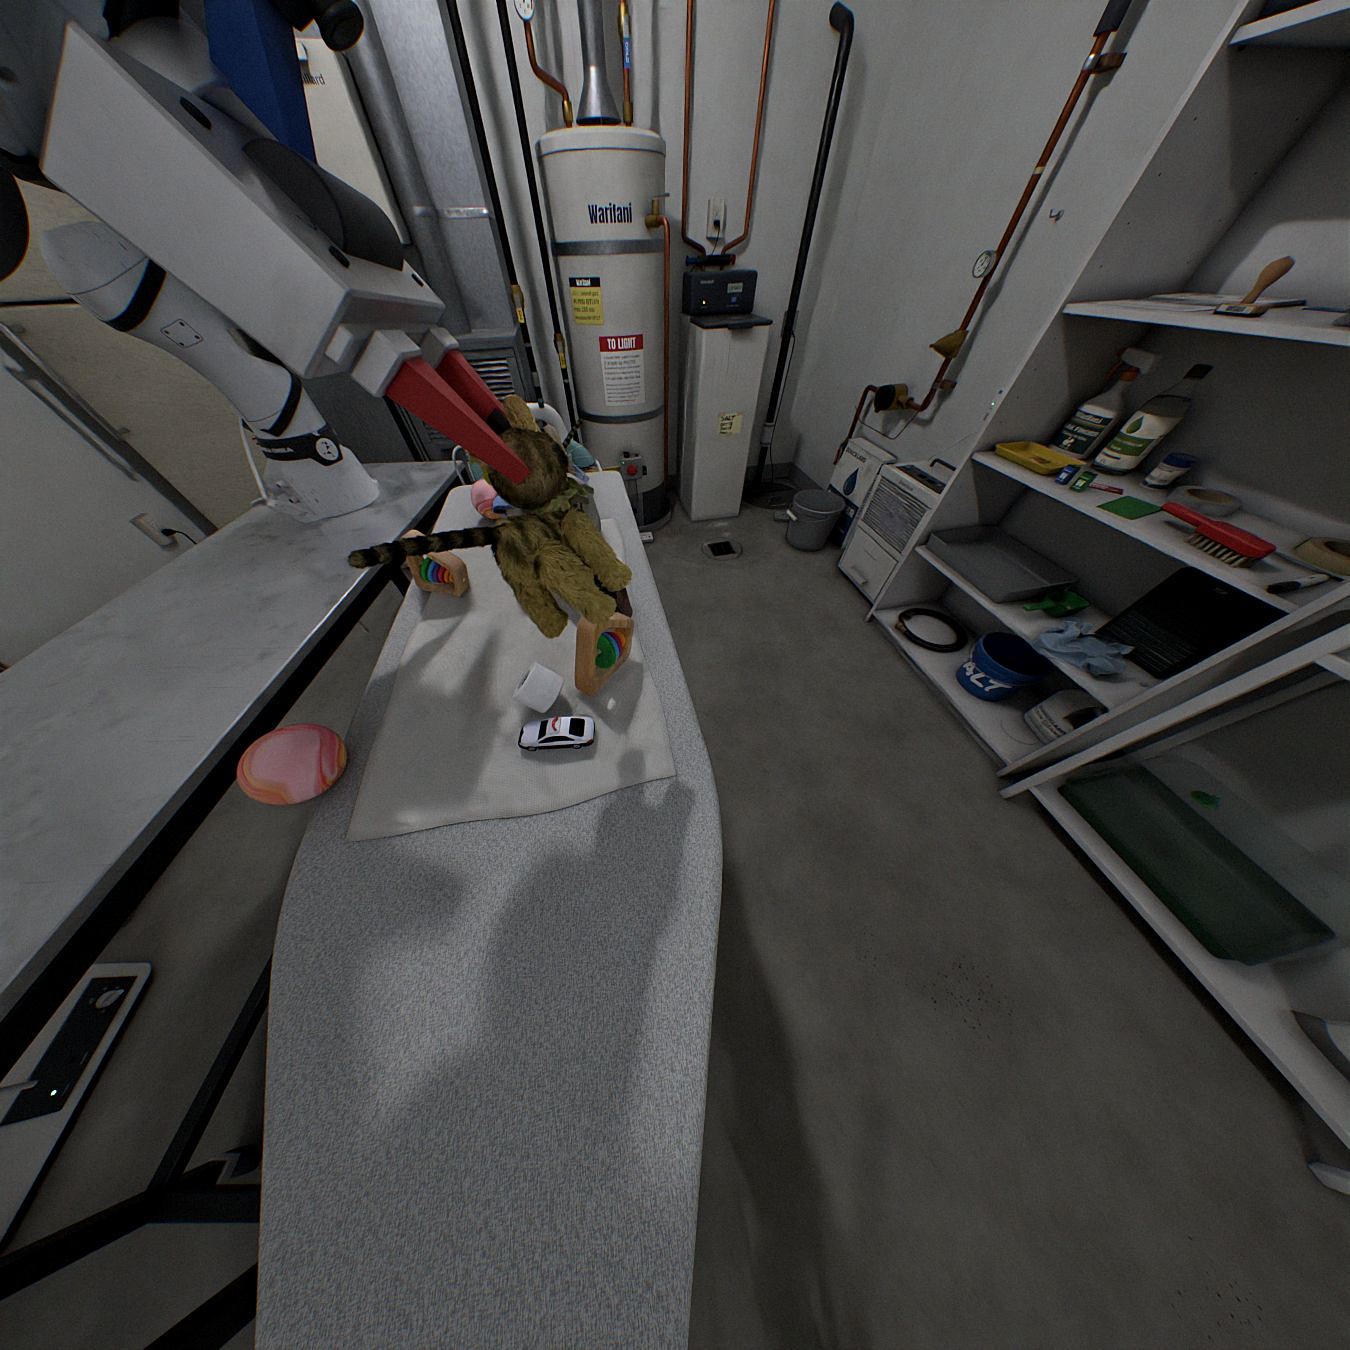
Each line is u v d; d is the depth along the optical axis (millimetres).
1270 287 776
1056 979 866
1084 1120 727
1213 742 953
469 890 278
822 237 1823
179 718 411
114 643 495
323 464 676
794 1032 817
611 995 237
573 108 1417
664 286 1433
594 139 1171
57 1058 733
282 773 288
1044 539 1238
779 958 903
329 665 1588
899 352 1674
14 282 1093
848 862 1039
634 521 654
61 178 101
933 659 1437
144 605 549
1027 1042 799
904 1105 745
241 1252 652
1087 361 975
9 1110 673
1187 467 878
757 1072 779
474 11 1242
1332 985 764
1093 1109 736
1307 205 725
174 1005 871
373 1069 218
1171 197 753
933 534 1328
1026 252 1170
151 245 111
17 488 1198
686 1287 172
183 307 489
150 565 1518
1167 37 854
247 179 112
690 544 2168
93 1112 763
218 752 390
